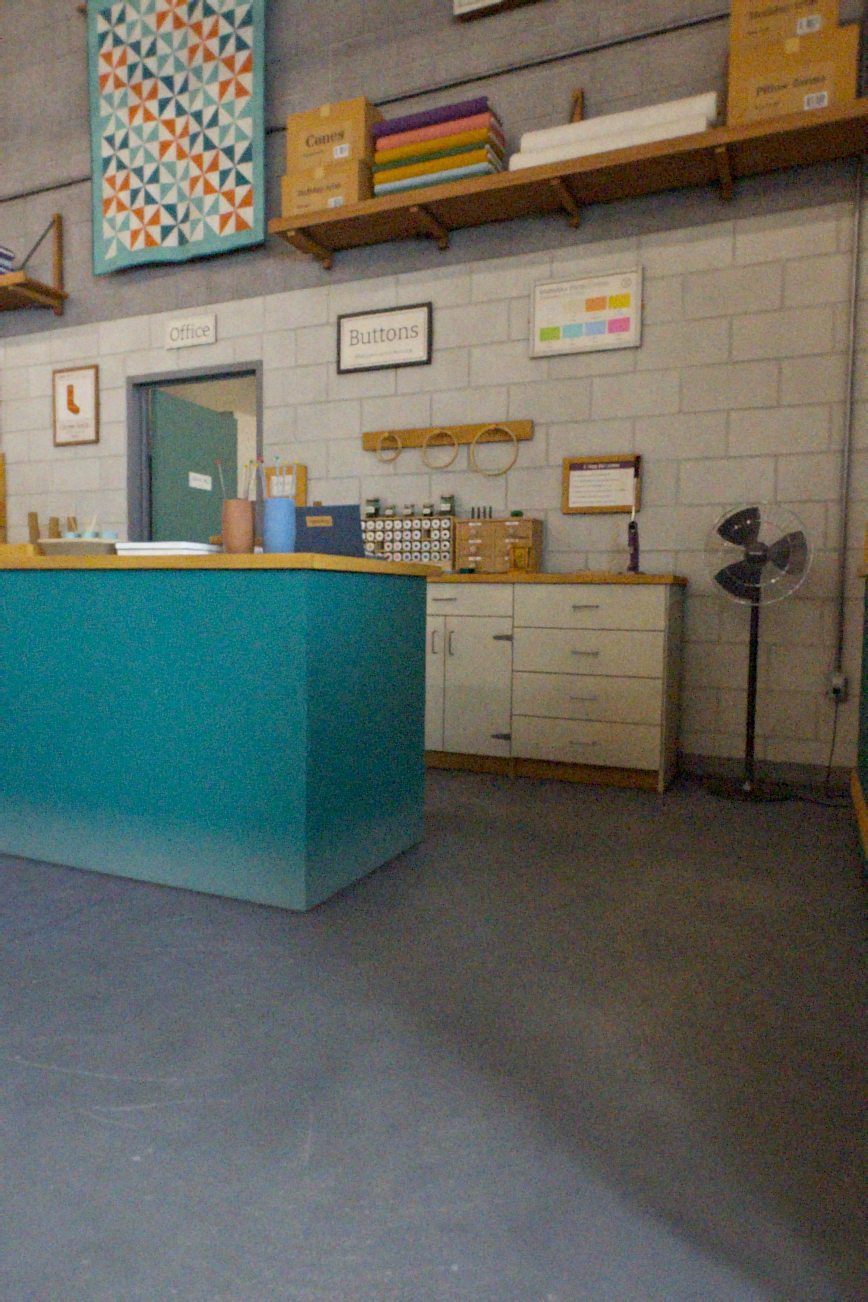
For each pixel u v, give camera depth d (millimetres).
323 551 2603
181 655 2235
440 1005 1644
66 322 5223
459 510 4212
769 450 3610
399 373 4308
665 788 3537
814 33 3174
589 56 3835
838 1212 1101
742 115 3258
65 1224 1062
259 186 4474
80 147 5104
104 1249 1023
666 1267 1007
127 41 4760
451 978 1761
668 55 3695
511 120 3999
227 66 4500
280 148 4528
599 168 3481
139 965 1803
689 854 2641
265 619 2119
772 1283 985
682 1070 1429
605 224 3845
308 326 4517
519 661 3672
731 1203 1115
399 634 2548
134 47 4744
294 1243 1036
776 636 3637
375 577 2392
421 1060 1449
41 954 1851
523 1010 1629
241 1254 1018
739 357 3640
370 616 2374
